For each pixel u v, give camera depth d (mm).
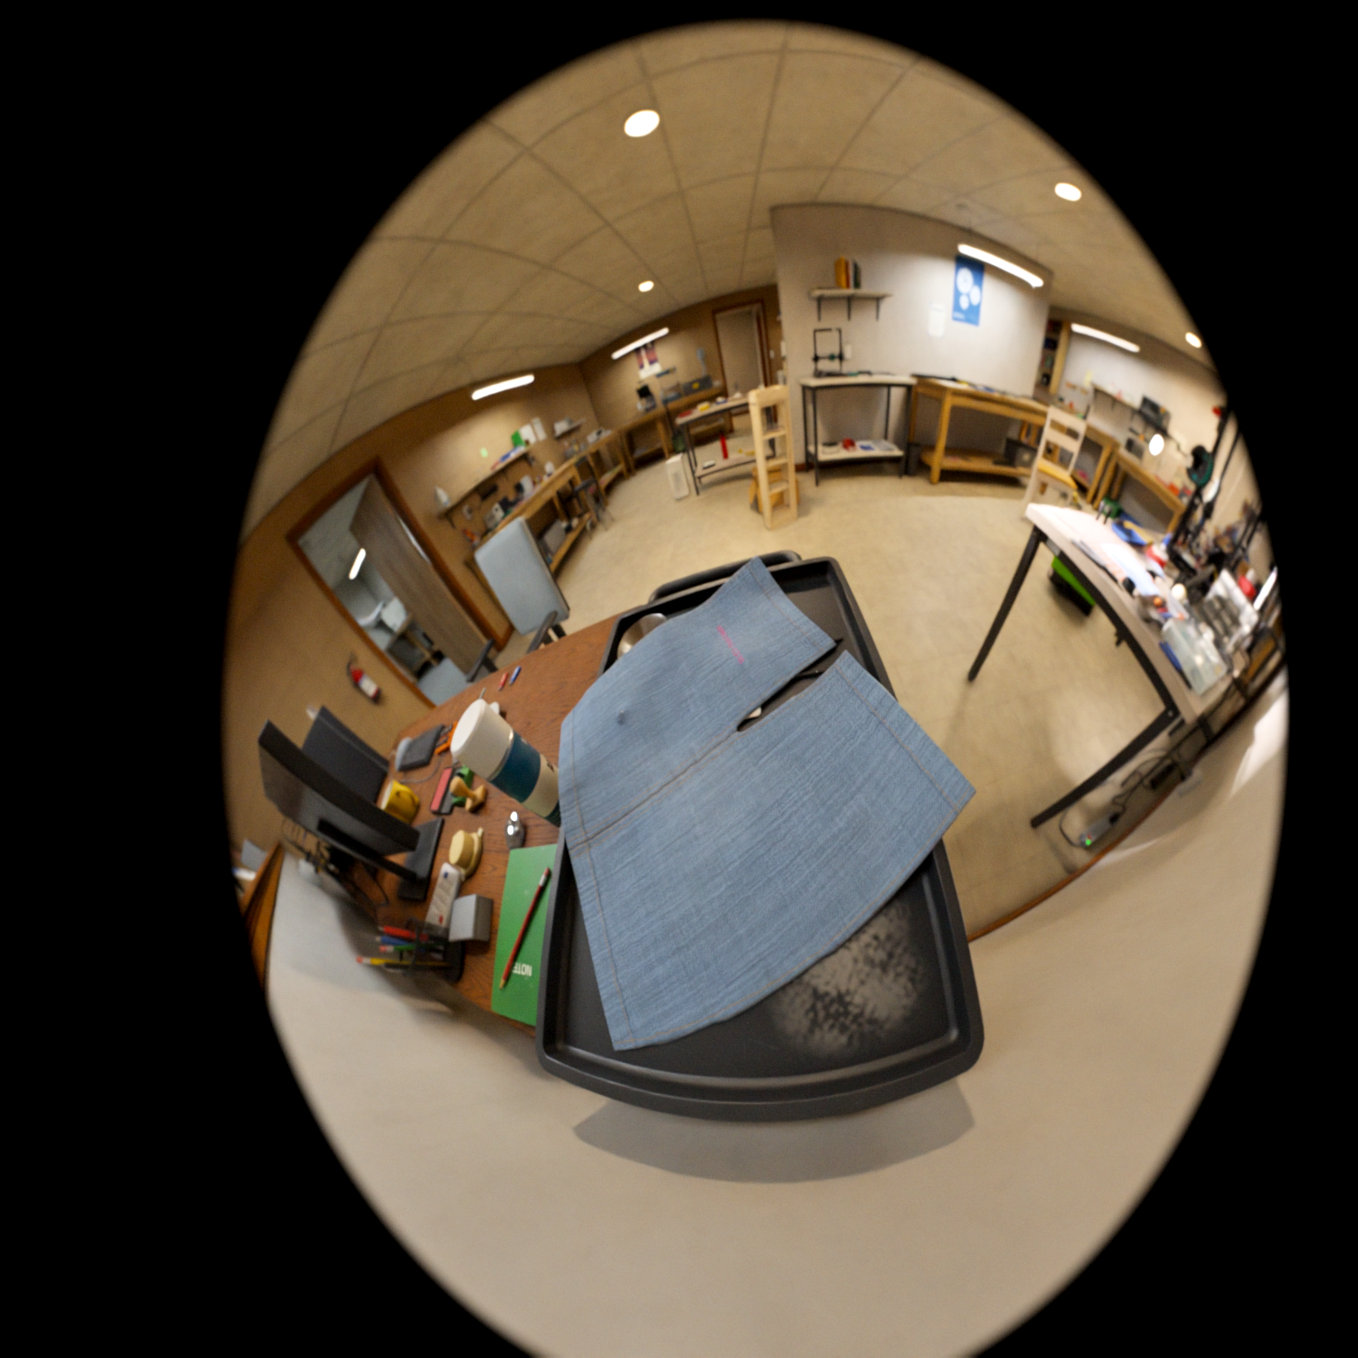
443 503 1444
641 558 2474
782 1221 84
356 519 852
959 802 180
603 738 299
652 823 260
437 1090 94
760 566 393
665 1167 129
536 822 377
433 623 1891
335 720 390
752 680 316
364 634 882
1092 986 145
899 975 164
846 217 1078
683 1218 85
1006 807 858
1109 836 632
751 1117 121
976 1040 112
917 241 1102
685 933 206
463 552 1821
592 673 528
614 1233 63
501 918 291
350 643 771
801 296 1637
